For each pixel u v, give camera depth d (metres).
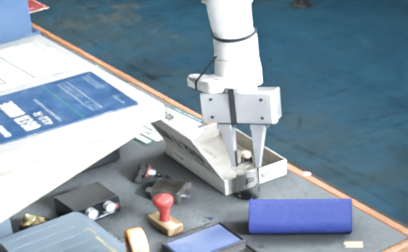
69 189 1.737
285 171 1.739
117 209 1.656
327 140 3.468
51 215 1.661
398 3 4.692
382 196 3.107
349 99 3.758
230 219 1.621
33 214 1.667
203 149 1.842
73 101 1.127
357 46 4.229
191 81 1.587
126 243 1.362
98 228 1.533
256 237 1.568
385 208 3.041
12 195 1.055
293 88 3.875
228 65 1.559
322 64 4.072
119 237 1.589
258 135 1.612
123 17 4.705
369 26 4.435
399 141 3.431
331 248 1.527
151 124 1.783
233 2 1.506
